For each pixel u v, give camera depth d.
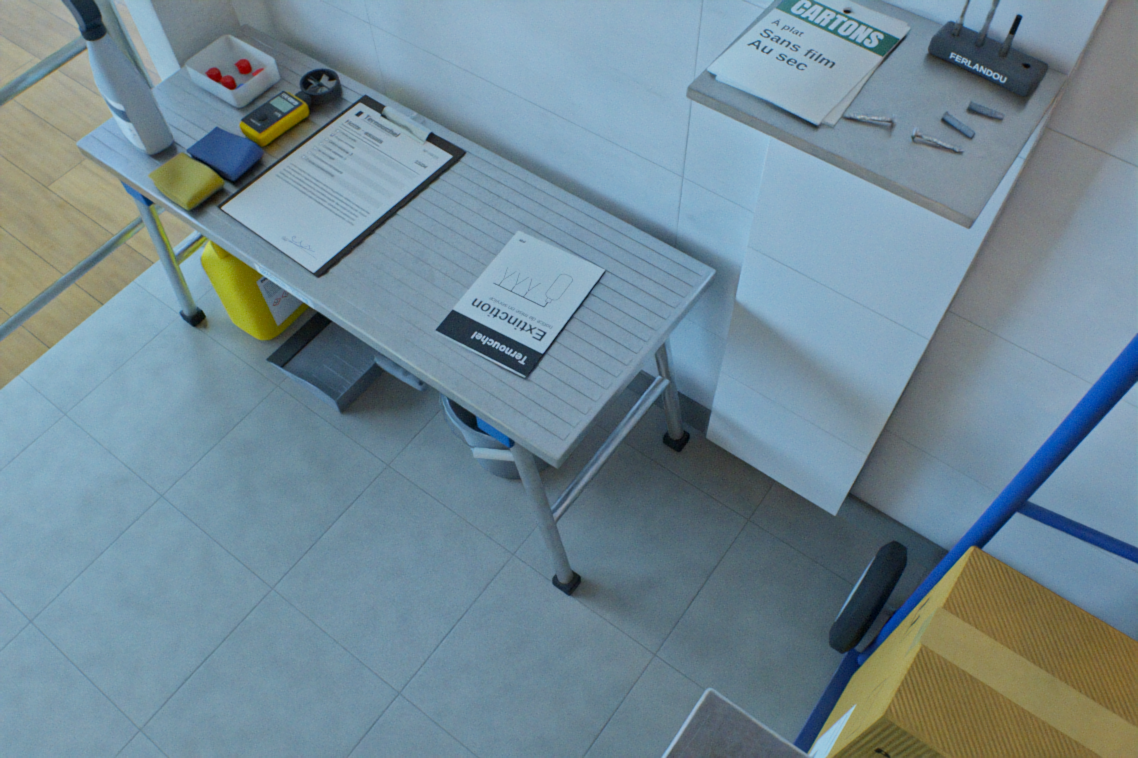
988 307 1.093
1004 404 1.192
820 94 0.758
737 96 0.767
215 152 1.433
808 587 1.568
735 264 1.333
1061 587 1.392
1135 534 1.208
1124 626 1.362
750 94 0.768
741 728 0.590
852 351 1.219
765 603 1.555
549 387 1.207
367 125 1.479
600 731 1.448
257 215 1.378
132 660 1.522
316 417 1.772
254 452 1.733
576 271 1.304
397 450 1.729
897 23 0.808
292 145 1.464
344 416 1.772
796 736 1.437
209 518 1.661
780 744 0.584
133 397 1.805
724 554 1.604
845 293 1.148
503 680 1.494
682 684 1.485
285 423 1.766
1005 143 0.732
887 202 1.003
